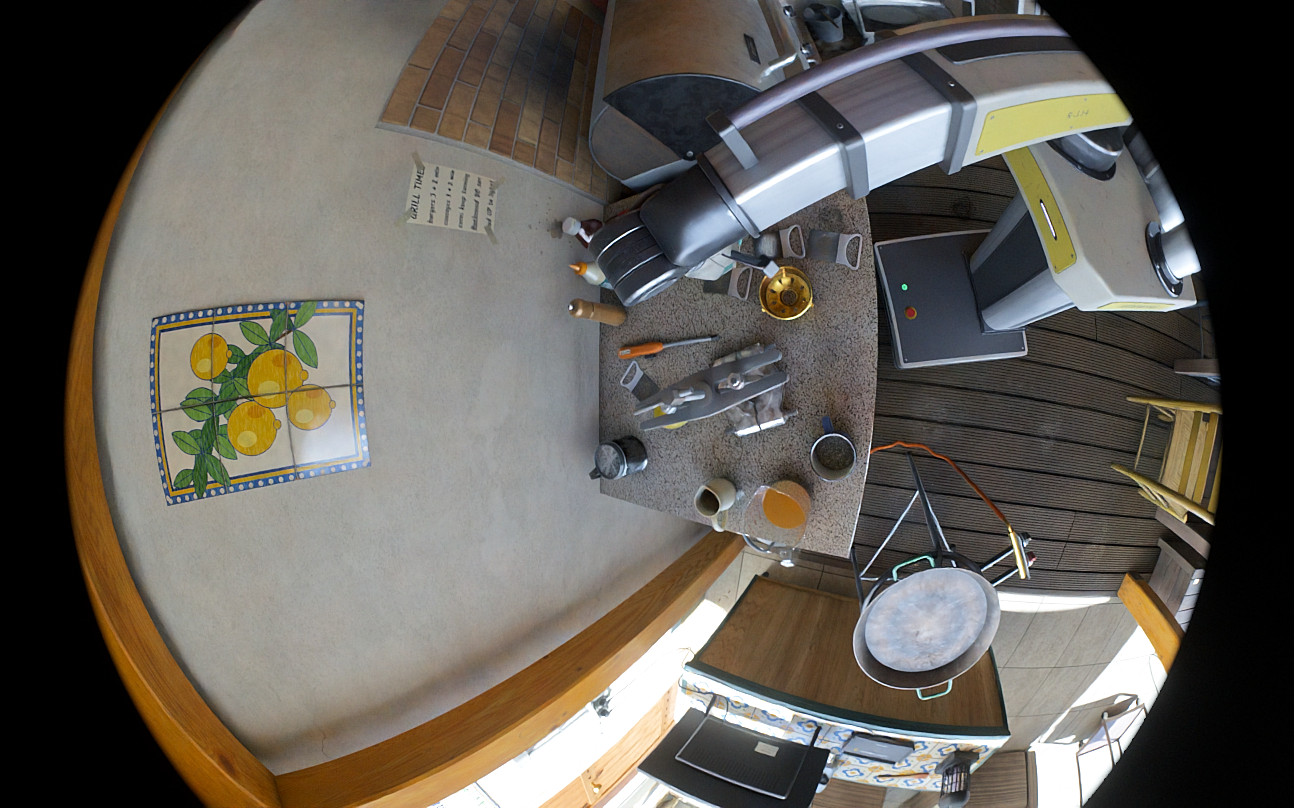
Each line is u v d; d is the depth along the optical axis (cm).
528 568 79.9
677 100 42.0
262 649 23.2
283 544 32.1
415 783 28.2
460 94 40.3
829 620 115.4
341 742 30.2
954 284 76.4
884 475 122.5
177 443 14.2
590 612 101.9
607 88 41.0
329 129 24.2
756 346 63.7
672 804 235.6
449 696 58.1
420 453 55.7
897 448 118.0
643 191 81.9
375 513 48.2
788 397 63.7
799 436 63.2
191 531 15.6
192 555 14.9
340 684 35.8
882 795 88.4
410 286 49.1
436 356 56.3
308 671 30.5
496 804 63.1
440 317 55.5
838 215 50.5
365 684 40.8
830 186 18.2
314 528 37.7
